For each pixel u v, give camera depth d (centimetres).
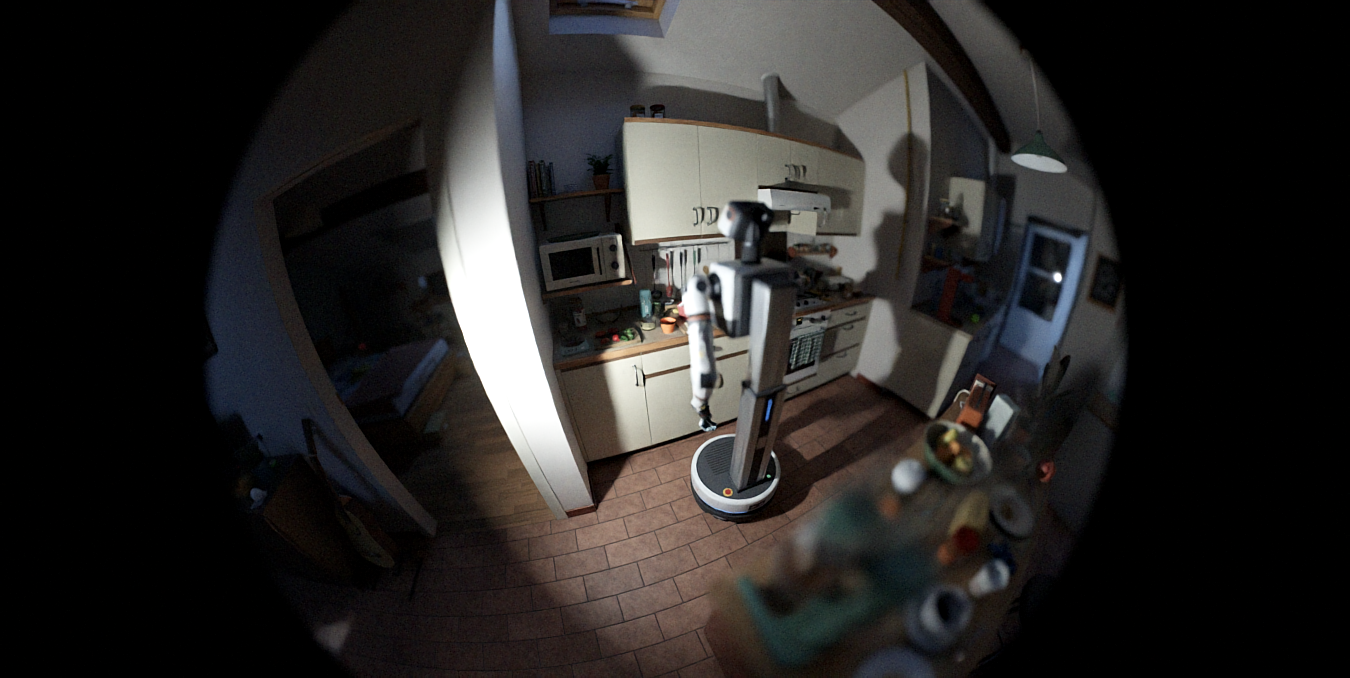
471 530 127.5
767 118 158.7
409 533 109.1
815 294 212.4
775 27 96.2
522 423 109.6
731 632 35.1
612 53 113.0
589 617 91.7
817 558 25.7
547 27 82.9
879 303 209.7
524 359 99.2
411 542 108.8
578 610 94.5
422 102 49.2
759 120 171.2
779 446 186.8
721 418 199.5
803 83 147.2
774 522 134.3
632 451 190.9
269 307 43.5
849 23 81.2
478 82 54.5
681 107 152.0
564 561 118.5
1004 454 7.2
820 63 122.6
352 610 52.5
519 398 104.7
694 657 74.2
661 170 138.6
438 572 97.3
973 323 148.8
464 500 146.7
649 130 126.7
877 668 20.0
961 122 126.5
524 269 101.9
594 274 147.3
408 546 105.6
